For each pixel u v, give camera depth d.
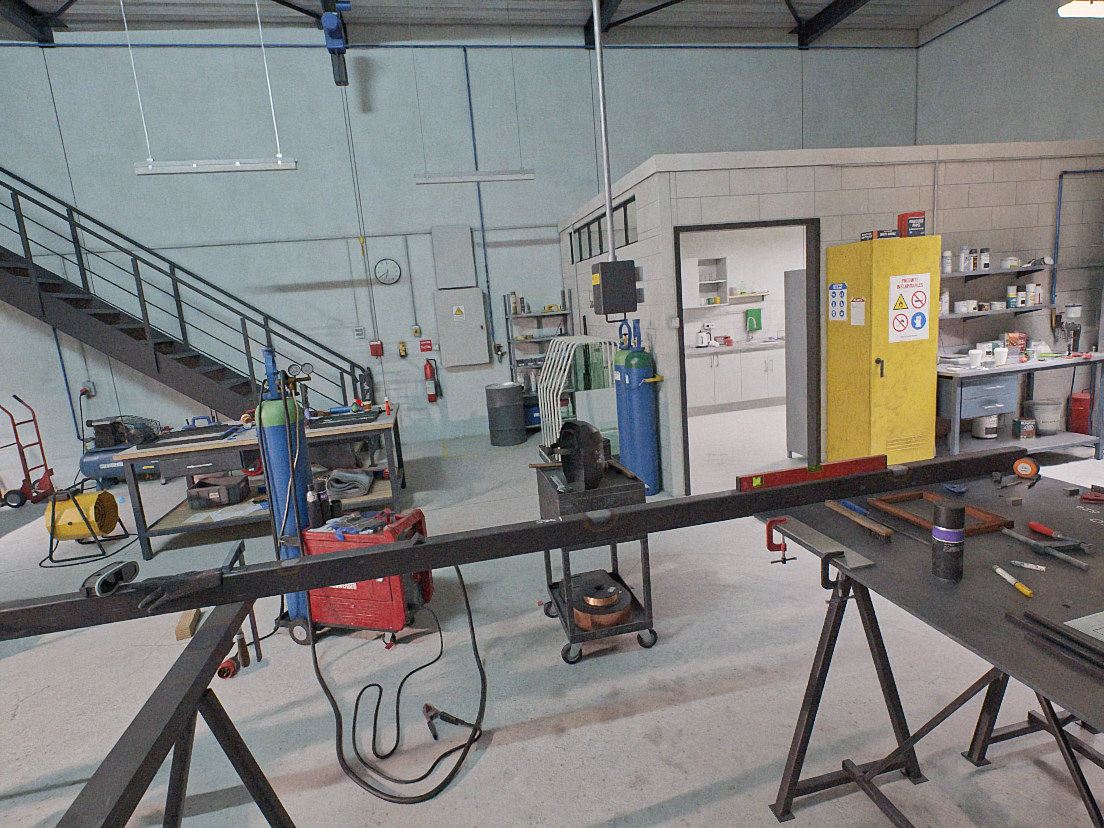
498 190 7.473
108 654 3.165
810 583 3.293
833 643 1.797
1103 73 6.206
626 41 7.525
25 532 5.387
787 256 8.450
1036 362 4.640
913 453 4.678
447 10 6.744
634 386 4.802
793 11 7.333
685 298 7.881
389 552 1.787
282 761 2.279
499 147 7.397
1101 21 6.169
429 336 7.568
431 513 4.979
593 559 3.831
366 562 1.777
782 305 8.542
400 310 7.444
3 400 6.686
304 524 3.096
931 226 4.996
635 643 2.861
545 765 2.150
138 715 1.239
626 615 2.779
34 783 2.273
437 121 7.199
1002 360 4.676
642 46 7.526
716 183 4.541
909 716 2.240
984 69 7.461
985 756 2.027
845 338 4.720
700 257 8.176
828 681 2.474
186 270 6.835
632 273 2.920
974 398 4.550
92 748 2.442
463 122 7.263
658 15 7.284
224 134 6.745
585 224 6.605
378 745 2.321
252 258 7.000
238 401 6.368
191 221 6.808
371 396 7.426
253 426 5.025
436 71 7.111
